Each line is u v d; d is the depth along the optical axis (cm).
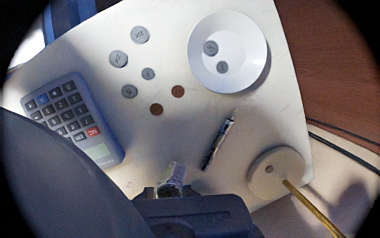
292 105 27.9
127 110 23.9
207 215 19.2
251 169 30.0
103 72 21.7
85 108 21.2
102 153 23.5
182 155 27.8
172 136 26.4
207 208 20.1
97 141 23.0
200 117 26.0
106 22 19.6
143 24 20.5
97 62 21.1
